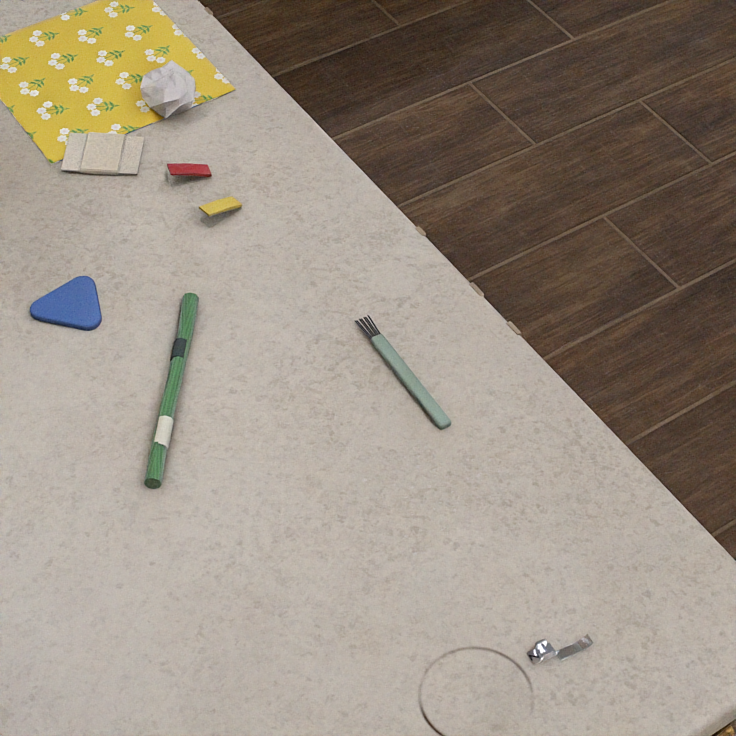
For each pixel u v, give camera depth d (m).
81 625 0.865
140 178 1.086
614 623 0.890
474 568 0.907
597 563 0.915
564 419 0.979
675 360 2.009
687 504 1.870
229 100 1.141
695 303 2.072
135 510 0.915
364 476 0.942
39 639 0.857
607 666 0.872
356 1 2.420
